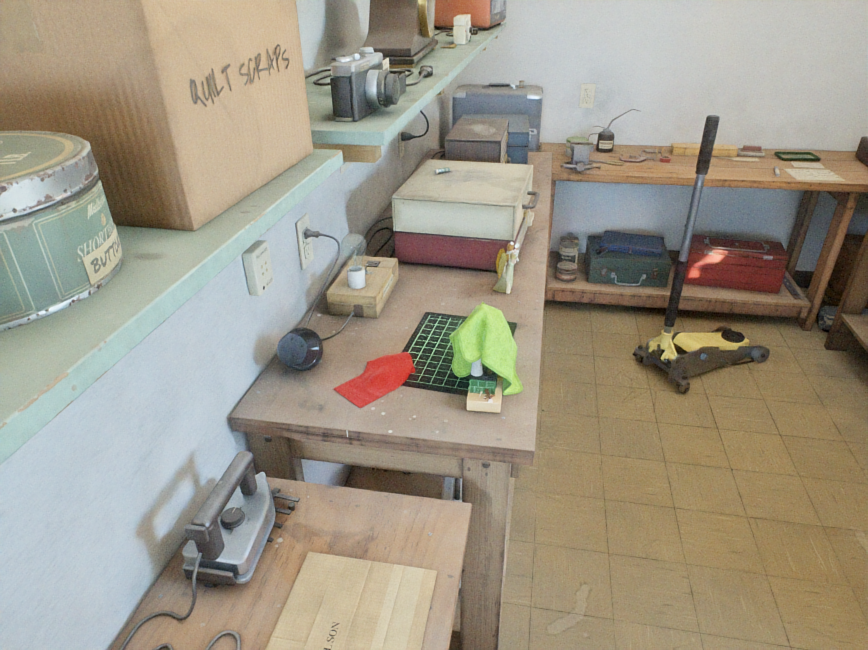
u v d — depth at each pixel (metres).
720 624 1.675
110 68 0.465
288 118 0.673
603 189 3.352
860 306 2.723
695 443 2.313
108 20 0.446
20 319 0.385
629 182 2.744
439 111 3.002
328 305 1.434
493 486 1.141
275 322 1.308
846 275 2.984
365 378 1.210
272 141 0.642
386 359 1.251
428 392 1.175
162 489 0.946
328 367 1.255
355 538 0.999
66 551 0.755
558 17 2.971
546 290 3.158
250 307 1.188
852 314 2.742
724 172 2.744
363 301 1.410
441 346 1.313
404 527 1.017
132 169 0.505
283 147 0.668
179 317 0.953
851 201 2.666
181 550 0.984
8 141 0.449
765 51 2.883
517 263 1.686
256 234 0.551
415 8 1.352
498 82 3.172
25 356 0.354
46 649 0.736
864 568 1.822
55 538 0.735
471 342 1.094
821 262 2.870
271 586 0.923
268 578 0.936
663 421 2.428
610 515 2.015
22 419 0.312
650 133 3.161
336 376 1.227
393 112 0.906
